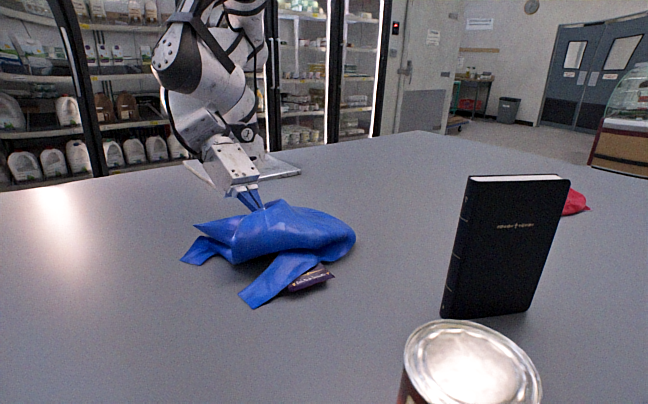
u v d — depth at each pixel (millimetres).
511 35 7188
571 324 462
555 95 6861
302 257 542
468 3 7752
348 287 529
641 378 389
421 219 771
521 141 5776
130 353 395
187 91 595
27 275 523
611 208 869
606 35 6003
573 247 669
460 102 8004
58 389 347
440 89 4776
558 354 411
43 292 487
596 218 806
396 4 3882
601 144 3970
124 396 341
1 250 589
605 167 3988
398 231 712
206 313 466
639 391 374
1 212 729
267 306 483
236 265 576
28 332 417
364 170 1112
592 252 651
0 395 349
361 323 458
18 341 405
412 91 4422
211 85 611
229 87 644
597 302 507
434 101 4783
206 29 569
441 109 4949
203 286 521
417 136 1660
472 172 1124
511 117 7332
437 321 298
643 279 570
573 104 6620
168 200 824
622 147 3815
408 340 276
